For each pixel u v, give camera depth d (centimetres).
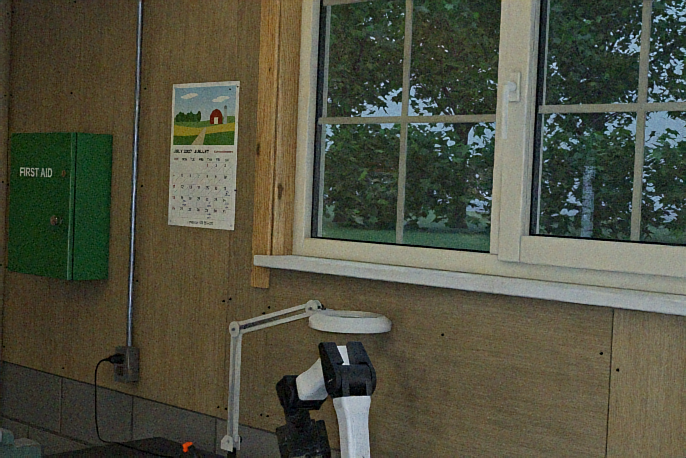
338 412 225.1
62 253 344.6
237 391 294.0
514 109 253.1
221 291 315.7
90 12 360.3
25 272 359.5
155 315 336.8
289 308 279.9
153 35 337.3
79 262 345.5
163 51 333.9
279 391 256.6
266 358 302.8
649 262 230.1
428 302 263.8
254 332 306.1
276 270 300.0
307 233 304.7
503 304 248.9
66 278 343.1
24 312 388.4
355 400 223.2
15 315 392.5
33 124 384.2
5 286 397.2
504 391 248.8
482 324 252.9
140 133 341.9
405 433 268.8
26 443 275.9
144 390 340.7
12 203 365.0
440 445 261.4
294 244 305.8
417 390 266.1
